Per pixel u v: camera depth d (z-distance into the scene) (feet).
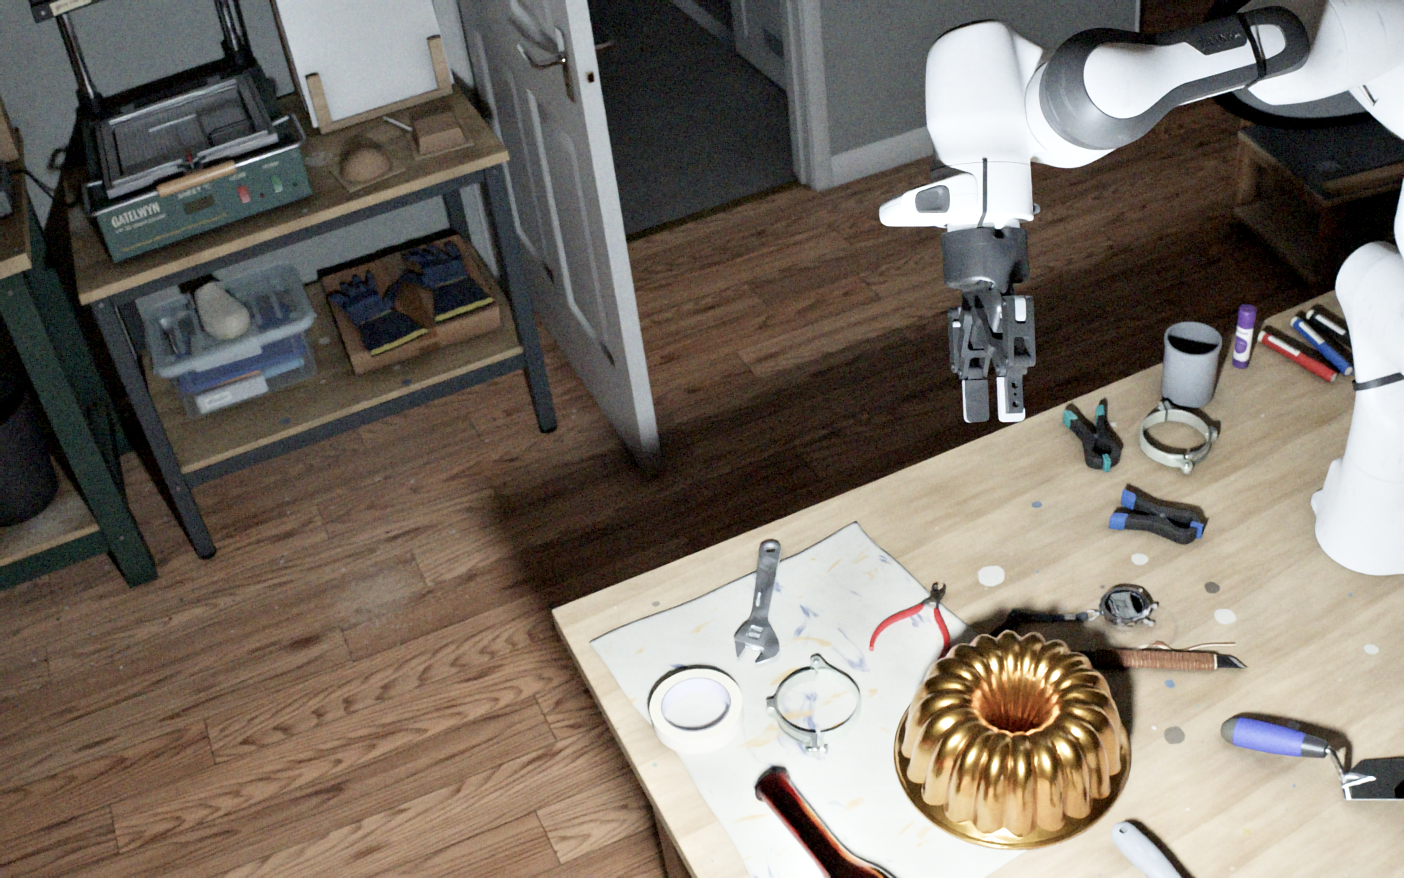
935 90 4.077
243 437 10.350
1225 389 6.557
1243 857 4.656
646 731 5.416
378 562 10.411
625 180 14.272
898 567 5.926
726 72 15.903
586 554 10.250
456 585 10.145
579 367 11.688
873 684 5.467
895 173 13.826
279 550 10.622
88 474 9.783
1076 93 3.752
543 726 9.076
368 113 10.396
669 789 5.195
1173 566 5.747
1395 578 5.527
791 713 5.404
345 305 11.042
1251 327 6.510
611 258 9.566
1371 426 5.247
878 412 11.102
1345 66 4.049
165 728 9.349
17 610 10.390
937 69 4.070
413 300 11.121
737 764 5.246
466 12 11.075
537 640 9.658
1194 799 4.872
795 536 6.141
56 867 8.495
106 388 11.429
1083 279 12.159
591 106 8.881
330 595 10.195
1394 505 5.376
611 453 11.075
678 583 6.003
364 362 10.736
